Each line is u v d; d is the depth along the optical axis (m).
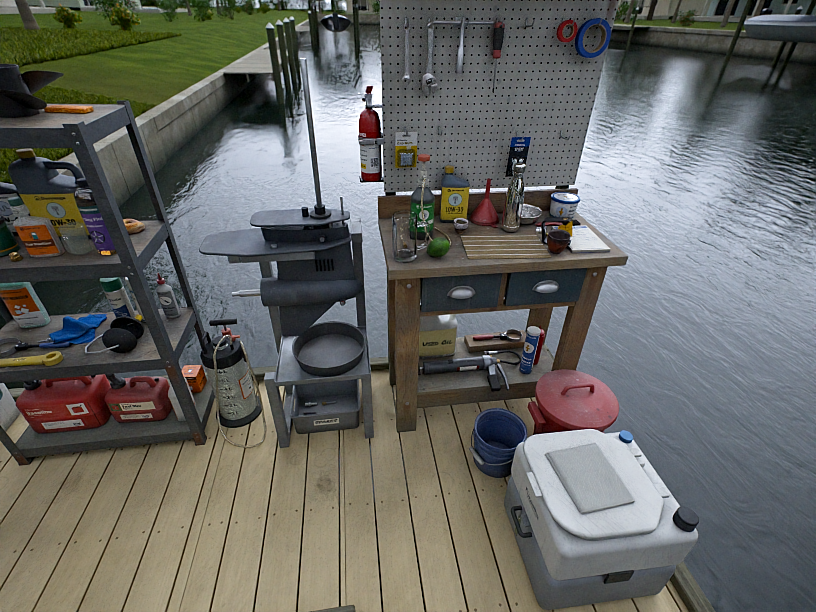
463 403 1.935
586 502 1.261
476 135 1.653
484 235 1.658
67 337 1.693
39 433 1.850
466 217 1.752
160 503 1.692
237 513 1.658
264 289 1.576
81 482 1.764
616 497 1.277
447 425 2.014
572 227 1.709
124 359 1.629
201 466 1.824
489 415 1.852
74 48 12.081
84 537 1.586
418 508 1.681
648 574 1.340
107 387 1.906
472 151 1.685
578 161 1.768
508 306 1.657
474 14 1.436
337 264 1.581
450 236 1.655
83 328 1.741
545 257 1.517
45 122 1.223
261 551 1.550
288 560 1.521
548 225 1.741
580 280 1.612
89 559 1.525
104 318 1.819
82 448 1.827
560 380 1.726
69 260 1.414
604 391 1.687
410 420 1.940
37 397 1.763
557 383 1.712
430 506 1.688
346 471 1.809
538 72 1.561
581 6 1.468
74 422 1.827
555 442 1.442
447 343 1.989
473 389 1.885
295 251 1.449
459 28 1.452
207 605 1.410
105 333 1.602
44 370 1.589
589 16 1.487
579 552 1.206
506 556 1.541
